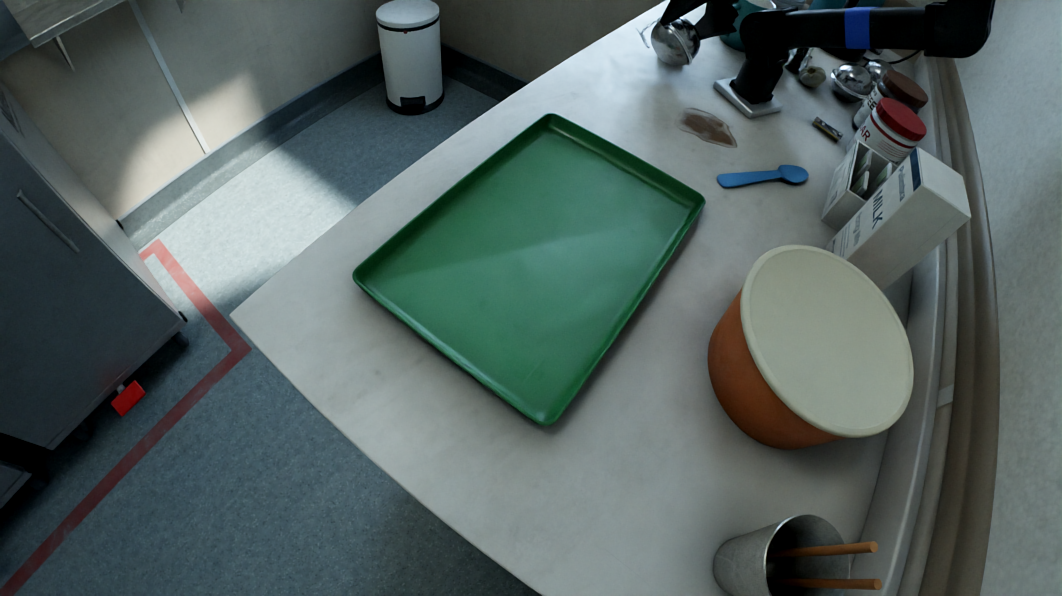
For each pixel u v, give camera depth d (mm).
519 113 559
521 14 1697
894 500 305
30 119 844
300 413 1175
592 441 349
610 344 376
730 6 590
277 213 1539
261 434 1125
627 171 516
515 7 1687
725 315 381
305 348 364
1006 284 323
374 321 385
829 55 824
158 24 1092
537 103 575
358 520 1046
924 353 383
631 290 427
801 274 351
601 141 521
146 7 1028
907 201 340
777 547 288
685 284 442
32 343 723
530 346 386
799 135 621
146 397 1119
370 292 377
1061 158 303
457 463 329
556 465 336
